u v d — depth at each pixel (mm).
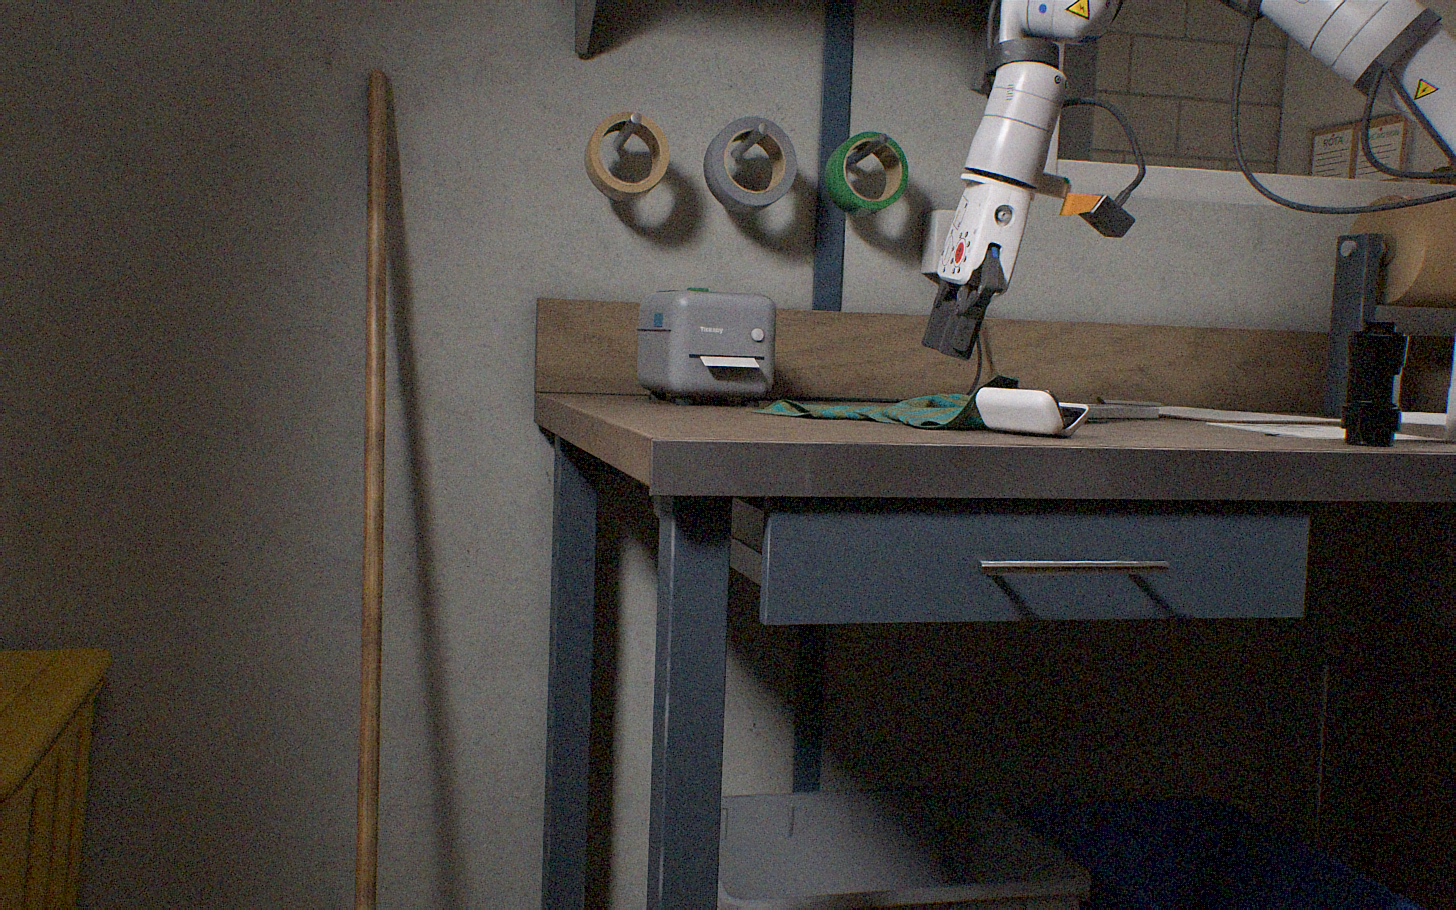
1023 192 1316
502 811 1817
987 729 1994
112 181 1629
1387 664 1999
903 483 1096
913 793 1733
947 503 1120
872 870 1721
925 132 1887
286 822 1746
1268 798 2129
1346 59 1415
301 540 1720
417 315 1732
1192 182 2023
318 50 1674
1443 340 2097
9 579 1639
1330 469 1199
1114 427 1427
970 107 1901
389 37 1694
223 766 1720
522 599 1799
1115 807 1869
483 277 1749
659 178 1685
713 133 1810
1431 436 1483
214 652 1705
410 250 1722
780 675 1903
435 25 1707
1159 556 1176
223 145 1656
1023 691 2004
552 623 1747
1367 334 1250
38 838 1350
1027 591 1146
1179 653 2066
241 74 1655
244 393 1687
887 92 1867
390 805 1778
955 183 1905
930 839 1741
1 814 1209
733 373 1550
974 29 1874
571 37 1751
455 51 1716
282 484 1708
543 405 1672
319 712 1744
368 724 1544
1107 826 1866
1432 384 2100
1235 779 2110
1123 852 1873
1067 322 1934
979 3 1861
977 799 1725
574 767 1748
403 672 1767
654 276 1806
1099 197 1348
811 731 1916
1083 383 1949
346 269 1705
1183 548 1181
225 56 1648
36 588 1647
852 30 1841
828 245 1859
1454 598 2184
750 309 1550
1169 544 1177
